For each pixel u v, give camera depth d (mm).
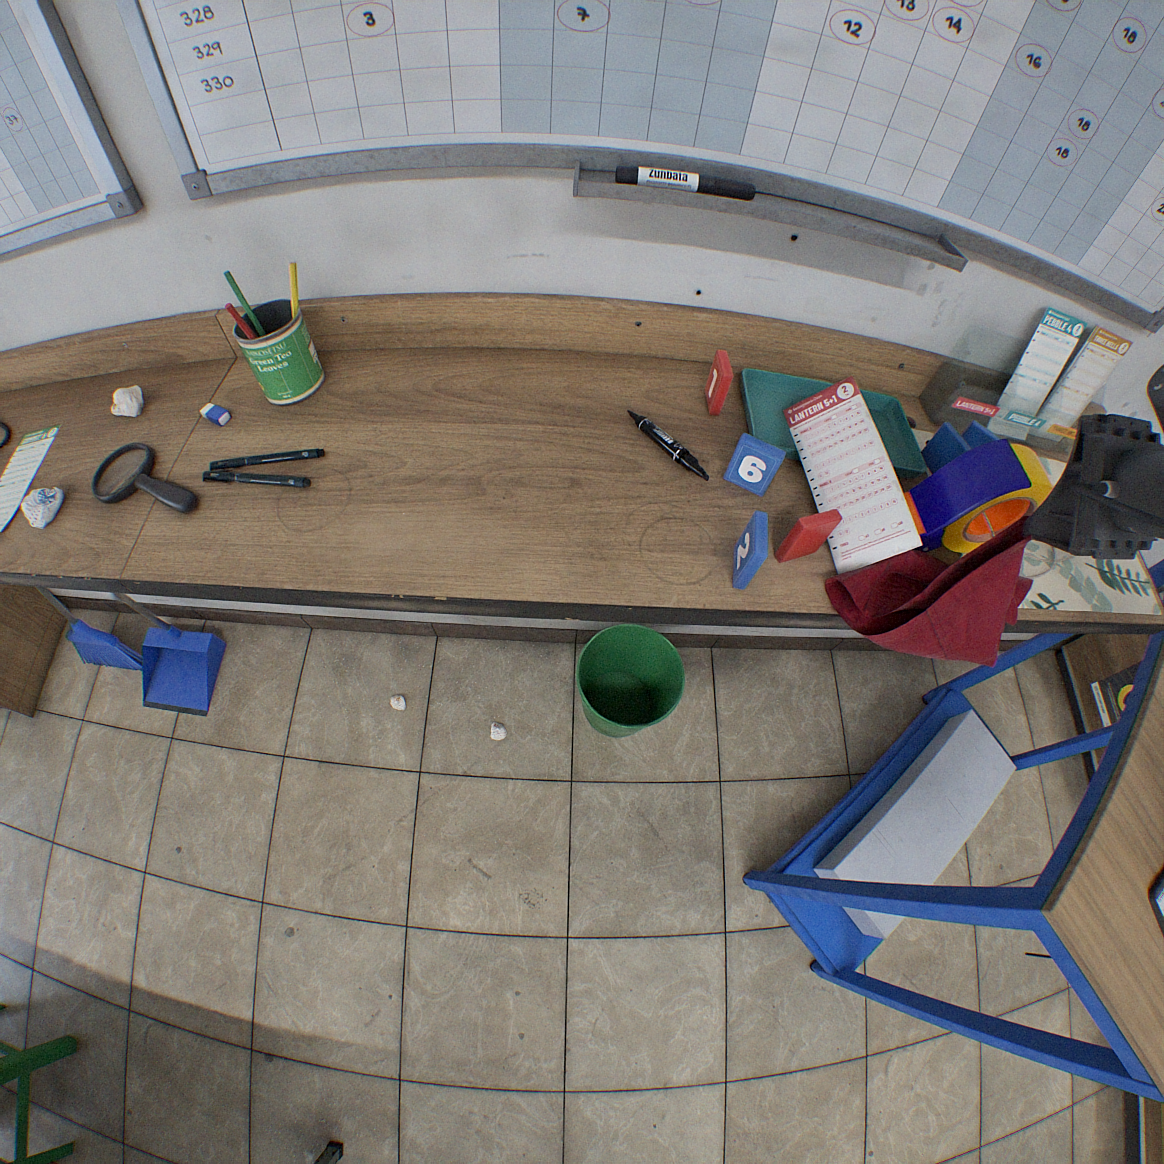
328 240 450
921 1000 674
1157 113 227
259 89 290
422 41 279
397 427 507
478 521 457
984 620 402
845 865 976
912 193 372
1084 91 239
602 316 537
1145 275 371
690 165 378
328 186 397
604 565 444
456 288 519
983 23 222
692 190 373
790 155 362
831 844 1089
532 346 576
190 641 1268
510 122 348
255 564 420
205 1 214
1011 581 375
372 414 514
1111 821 379
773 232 447
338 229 440
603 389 552
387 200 419
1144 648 1140
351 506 456
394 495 465
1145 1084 259
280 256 459
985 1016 533
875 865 976
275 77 284
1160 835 368
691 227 451
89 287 437
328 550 433
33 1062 617
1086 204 328
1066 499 298
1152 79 205
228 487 459
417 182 405
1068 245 373
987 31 226
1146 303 400
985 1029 510
